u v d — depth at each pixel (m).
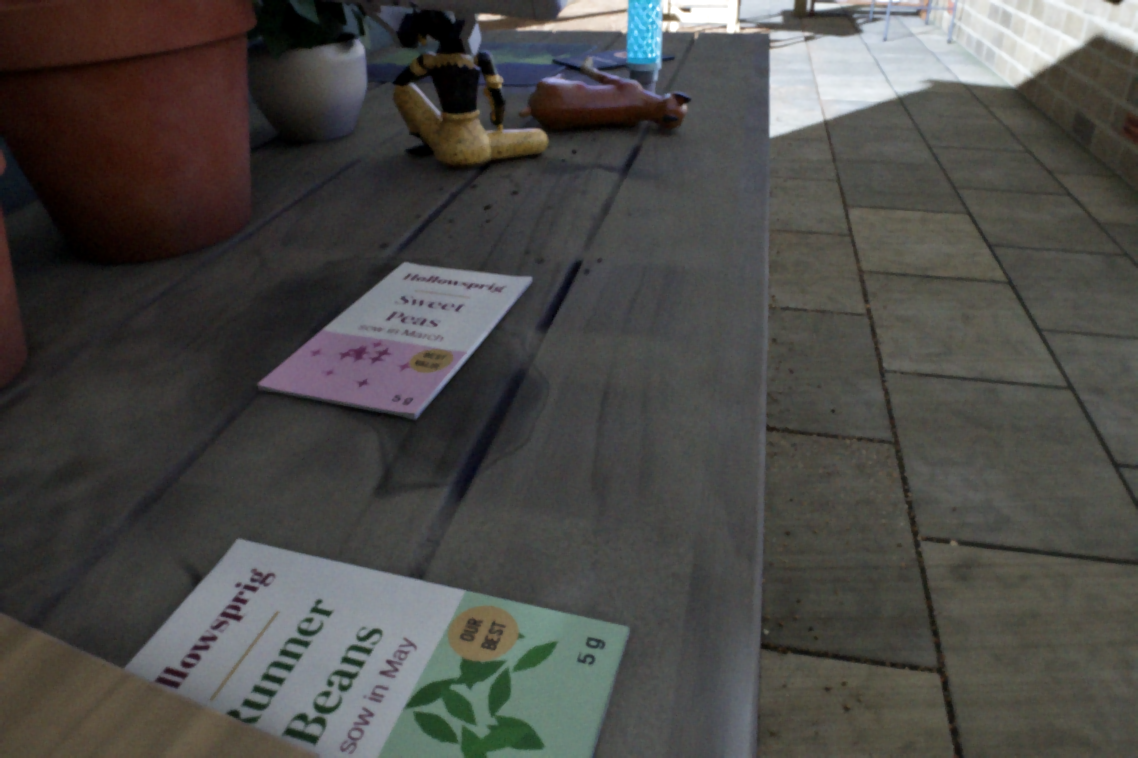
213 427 0.297
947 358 1.990
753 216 0.465
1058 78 3.952
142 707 0.176
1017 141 3.662
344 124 0.637
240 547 0.235
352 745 0.179
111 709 0.176
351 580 0.223
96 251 0.428
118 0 0.347
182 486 0.265
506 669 0.196
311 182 0.546
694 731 0.183
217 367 0.332
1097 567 1.364
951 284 2.357
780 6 8.046
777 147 3.621
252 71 0.594
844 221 2.809
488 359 0.332
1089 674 1.176
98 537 0.244
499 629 0.207
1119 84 3.255
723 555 0.231
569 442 0.281
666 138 0.614
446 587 0.220
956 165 3.354
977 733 1.102
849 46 5.925
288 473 0.270
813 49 5.830
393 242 0.446
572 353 0.334
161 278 0.414
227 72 0.415
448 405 0.303
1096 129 3.463
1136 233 2.676
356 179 0.548
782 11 7.709
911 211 2.889
